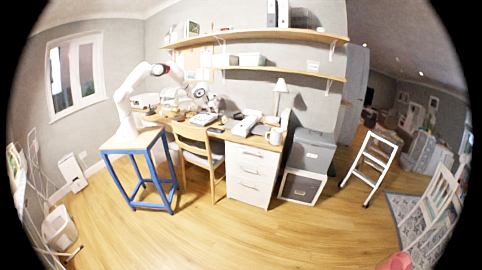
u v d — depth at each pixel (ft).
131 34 4.869
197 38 3.940
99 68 4.288
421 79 5.374
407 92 9.474
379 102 14.753
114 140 2.830
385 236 2.238
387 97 13.694
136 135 3.045
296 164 3.863
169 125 4.084
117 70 4.999
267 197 3.762
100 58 4.097
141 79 2.661
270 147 2.996
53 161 2.332
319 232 3.217
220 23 4.126
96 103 4.404
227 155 3.710
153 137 3.063
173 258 2.509
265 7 3.343
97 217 2.782
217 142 4.964
